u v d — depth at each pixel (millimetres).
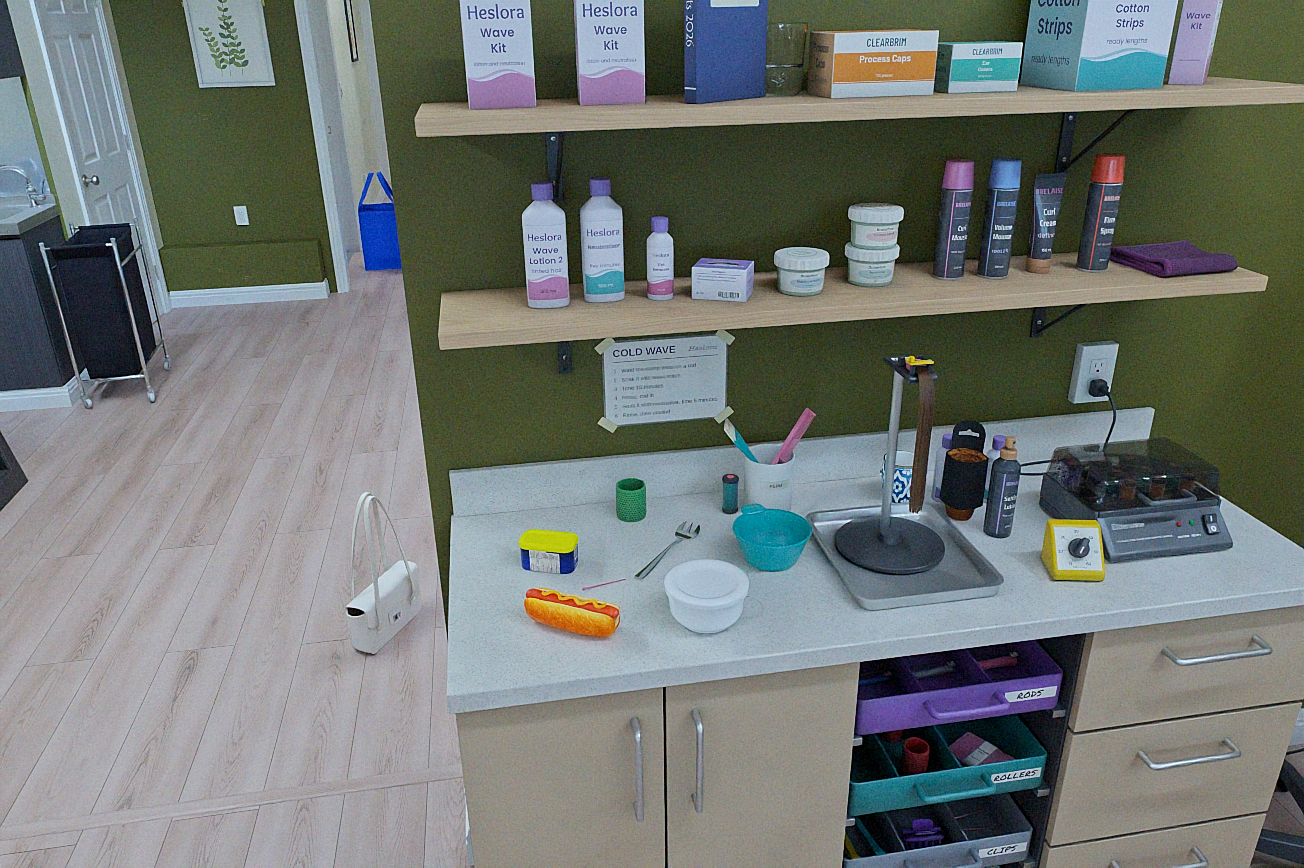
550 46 1477
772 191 1627
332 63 7047
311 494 3762
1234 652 1496
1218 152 1741
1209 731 1606
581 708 1361
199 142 5995
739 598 1379
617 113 1307
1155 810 1662
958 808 1808
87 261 4409
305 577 3206
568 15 1464
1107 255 1622
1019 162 1534
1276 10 1654
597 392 1718
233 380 4961
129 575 3238
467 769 1369
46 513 3657
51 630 2954
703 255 1651
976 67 1443
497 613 1467
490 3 1309
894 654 1400
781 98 1431
